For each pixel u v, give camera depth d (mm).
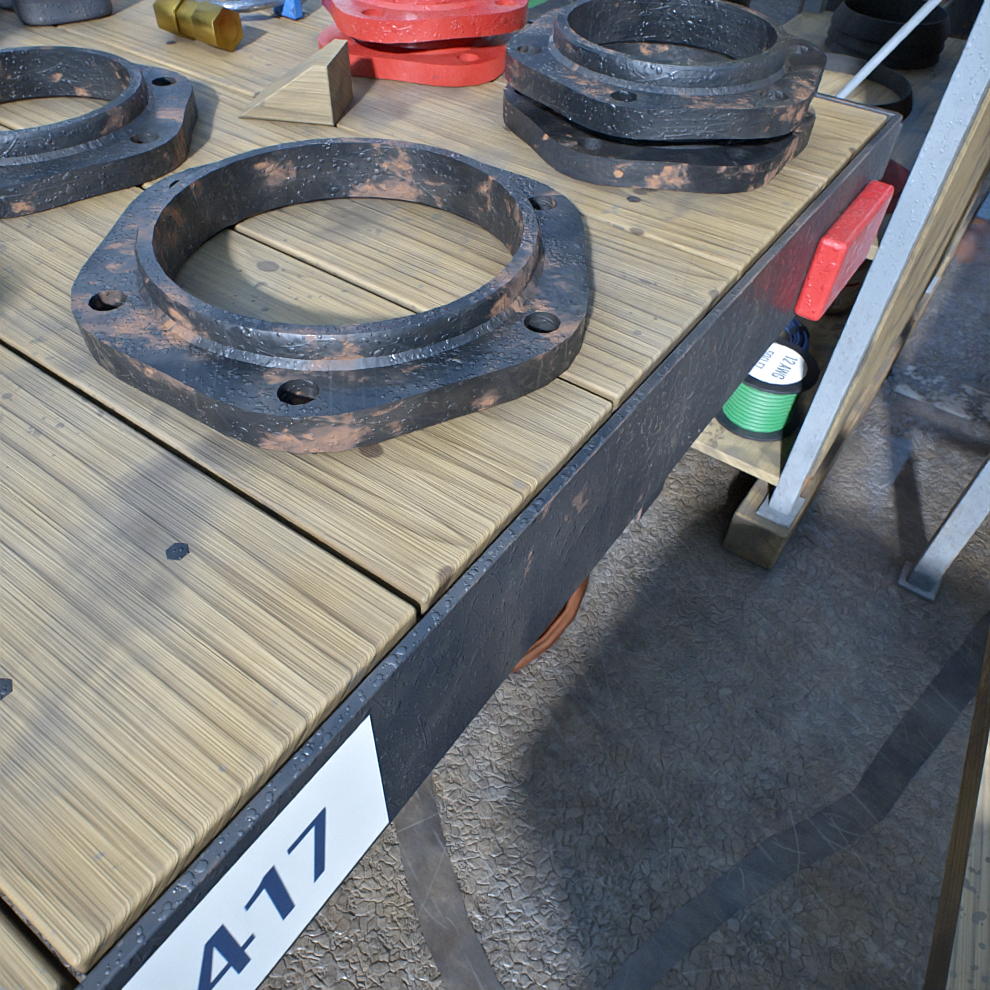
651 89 613
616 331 504
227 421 416
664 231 595
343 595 358
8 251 547
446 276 542
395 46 783
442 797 1041
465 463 419
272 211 596
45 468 406
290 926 366
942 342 1783
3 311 499
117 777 297
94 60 698
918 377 1691
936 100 1278
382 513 393
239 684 325
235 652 336
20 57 697
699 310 524
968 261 2033
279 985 889
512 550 389
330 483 406
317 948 916
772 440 1298
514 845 1002
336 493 401
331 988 889
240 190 567
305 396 430
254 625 345
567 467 419
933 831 1031
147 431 433
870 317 1001
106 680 325
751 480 1463
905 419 1596
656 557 1330
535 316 473
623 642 1214
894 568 1330
